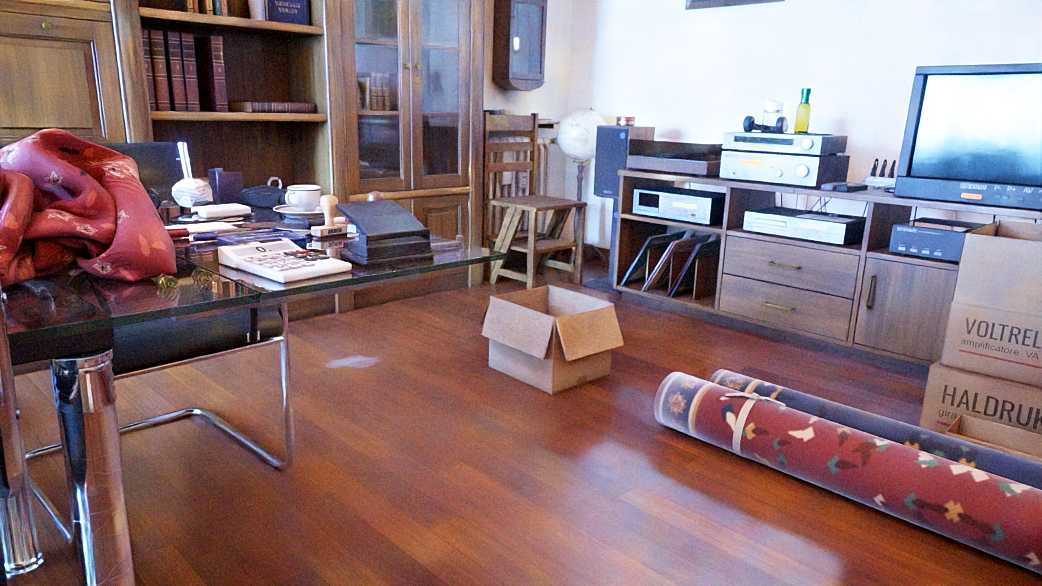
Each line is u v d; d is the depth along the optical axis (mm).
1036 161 2419
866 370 2846
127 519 983
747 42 3778
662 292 3623
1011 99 2444
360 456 2050
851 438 1865
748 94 3817
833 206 3592
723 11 3846
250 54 3228
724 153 3197
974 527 1643
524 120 4079
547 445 2144
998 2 3001
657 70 4189
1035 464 1782
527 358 2584
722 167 3214
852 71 3434
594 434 2225
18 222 832
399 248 1036
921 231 2681
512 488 1901
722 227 3306
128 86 2617
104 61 2563
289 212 1372
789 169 2999
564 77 4633
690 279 3545
